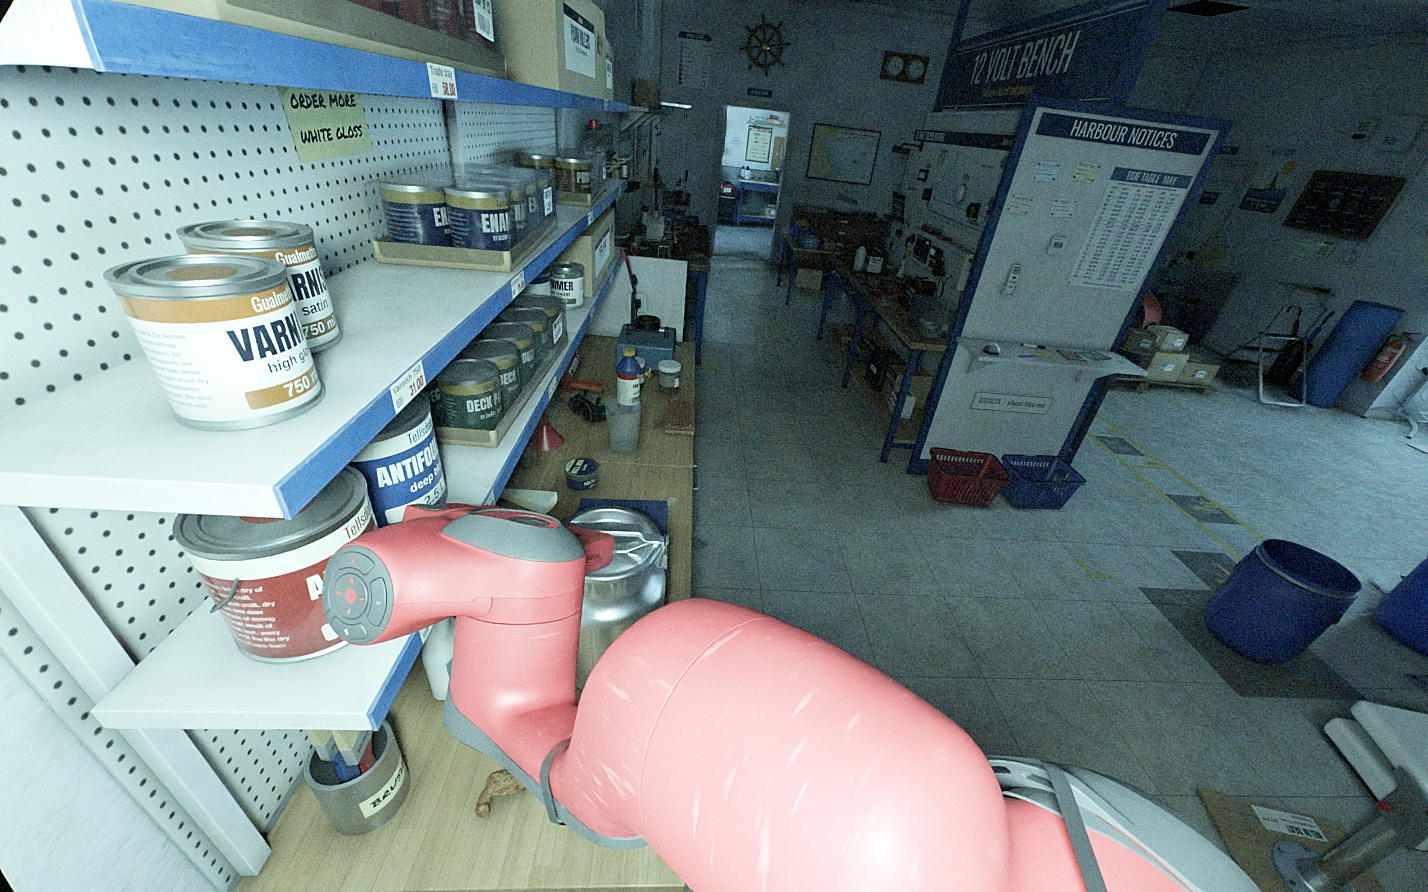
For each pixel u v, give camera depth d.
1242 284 6.585
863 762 0.167
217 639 0.581
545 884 0.763
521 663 0.392
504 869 0.773
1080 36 2.850
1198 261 6.679
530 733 0.355
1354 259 5.497
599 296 1.759
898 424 3.703
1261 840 1.759
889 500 3.238
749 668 0.207
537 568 0.395
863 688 0.194
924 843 0.152
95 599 0.533
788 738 0.179
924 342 3.158
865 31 6.883
